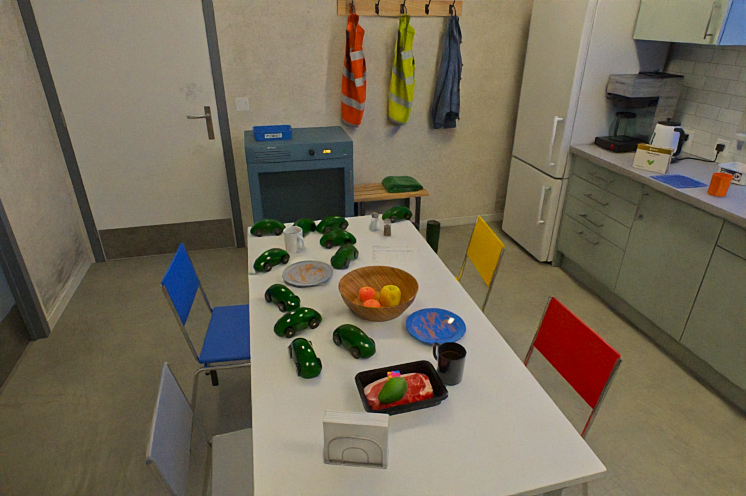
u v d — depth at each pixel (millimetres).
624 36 2827
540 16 3126
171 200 3409
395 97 3399
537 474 1075
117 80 2994
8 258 2431
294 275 1862
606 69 2893
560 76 2991
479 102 3690
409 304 1578
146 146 3208
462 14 3364
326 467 1087
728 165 2489
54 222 2944
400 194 3529
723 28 2307
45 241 2797
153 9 2877
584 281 3229
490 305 3004
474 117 3735
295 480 1057
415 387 1284
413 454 1121
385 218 2325
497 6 3402
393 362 1413
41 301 2670
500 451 1131
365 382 1319
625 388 2350
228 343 1948
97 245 3414
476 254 2248
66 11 2774
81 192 3229
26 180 2651
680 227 2360
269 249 1916
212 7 2953
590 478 1083
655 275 2545
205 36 3011
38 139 2852
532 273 3375
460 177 3940
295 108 3355
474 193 4043
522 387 1324
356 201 3450
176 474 1155
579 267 3265
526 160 3474
